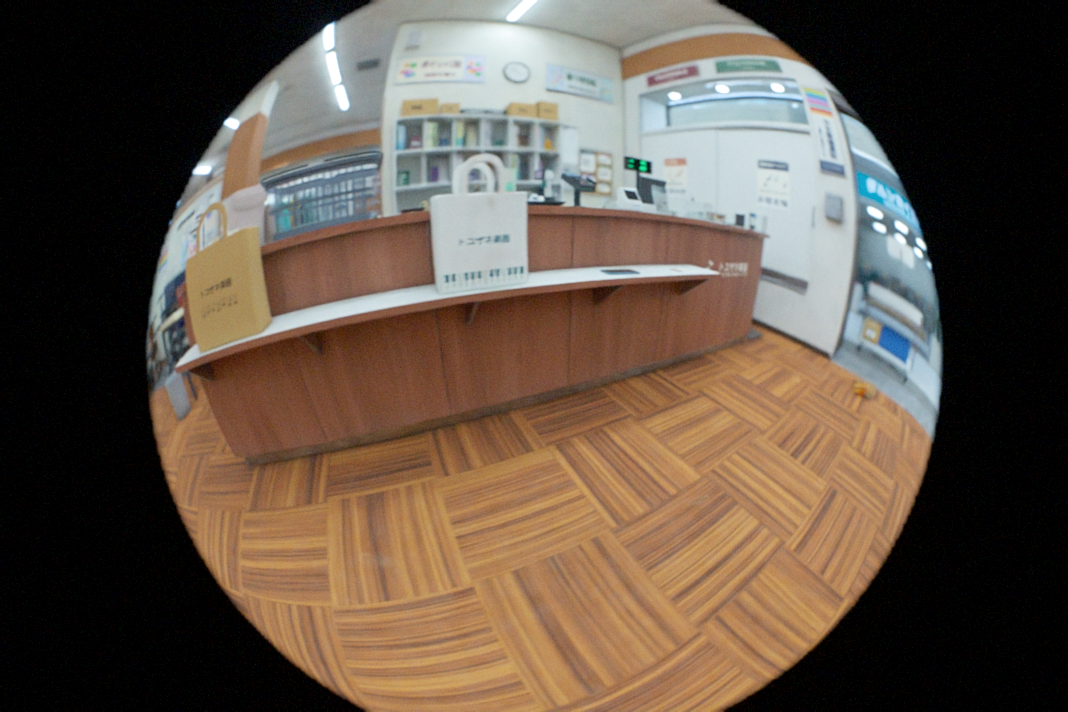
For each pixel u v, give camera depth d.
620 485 1.051
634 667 0.454
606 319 1.476
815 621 0.342
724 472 1.058
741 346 2.169
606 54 2.829
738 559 0.703
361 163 0.809
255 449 0.918
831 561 0.539
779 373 1.766
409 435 1.284
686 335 1.807
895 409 1.174
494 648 0.524
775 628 0.421
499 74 2.558
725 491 0.971
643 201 1.630
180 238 1.516
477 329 1.213
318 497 0.899
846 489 0.802
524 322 1.292
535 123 2.813
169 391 0.875
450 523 0.894
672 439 1.265
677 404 1.502
